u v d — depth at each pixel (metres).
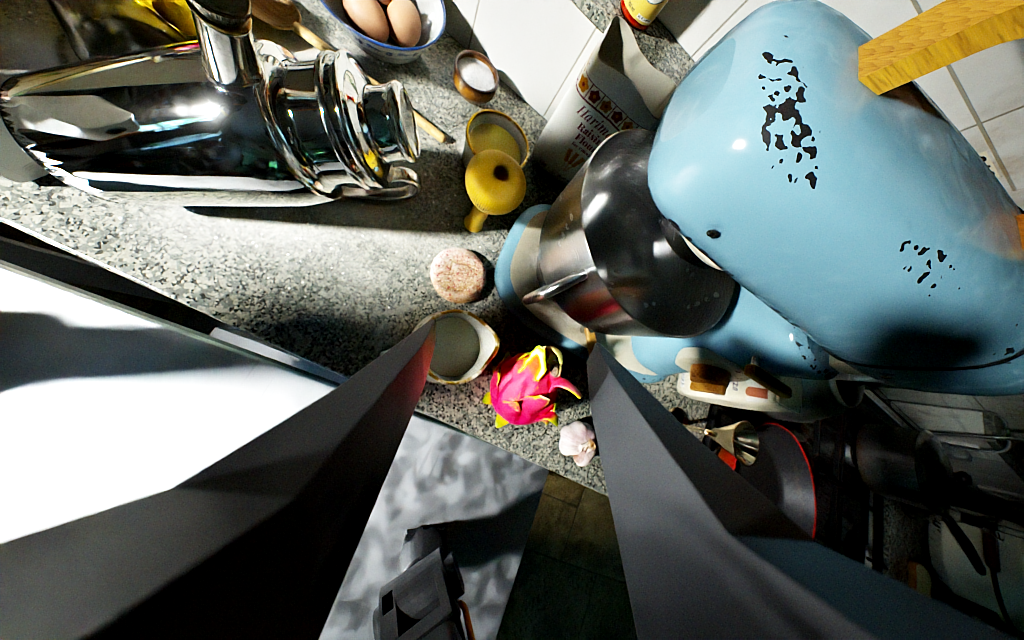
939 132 0.139
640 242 0.383
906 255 0.132
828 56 0.120
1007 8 0.095
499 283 0.363
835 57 0.121
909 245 0.131
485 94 0.391
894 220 0.126
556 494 1.331
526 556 1.235
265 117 0.185
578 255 0.229
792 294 0.172
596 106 0.334
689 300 0.316
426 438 0.390
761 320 0.287
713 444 0.570
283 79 0.192
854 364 0.218
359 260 0.328
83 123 0.181
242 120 0.182
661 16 0.355
